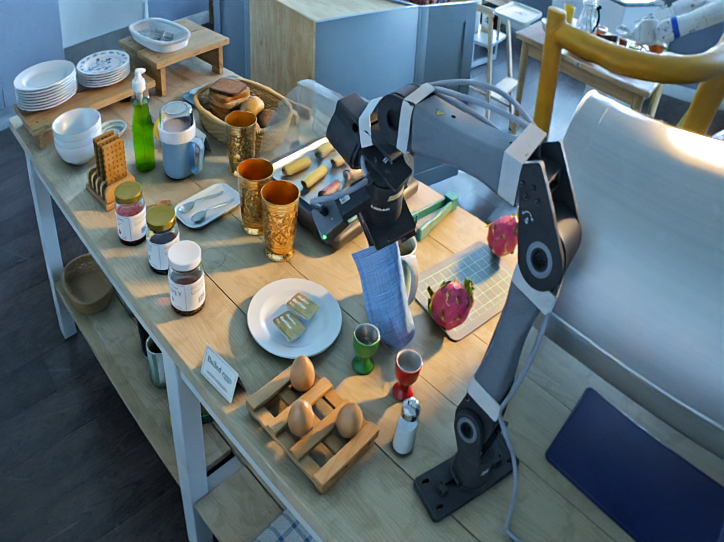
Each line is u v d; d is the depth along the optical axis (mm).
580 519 689
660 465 740
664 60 1458
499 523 708
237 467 1487
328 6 2333
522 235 566
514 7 3029
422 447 836
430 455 822
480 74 4204
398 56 2389
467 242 1234
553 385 891
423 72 2525
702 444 607
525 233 562
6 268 2531
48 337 2193
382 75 2386
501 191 587
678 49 3885
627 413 819
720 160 593
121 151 1372
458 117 653
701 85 1674
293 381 900
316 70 2209
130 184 1261
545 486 740
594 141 680
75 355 2121
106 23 4500
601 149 668
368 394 930
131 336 1849
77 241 2684
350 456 803
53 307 2329
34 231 2754
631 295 596
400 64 2412
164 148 1434
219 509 1363
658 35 2057
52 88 1634
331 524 749
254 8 2575
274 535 1280
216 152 1578
